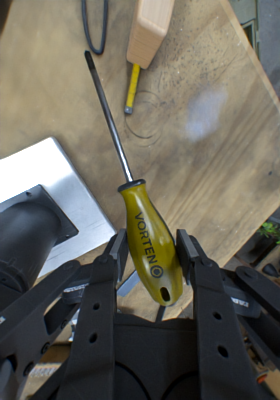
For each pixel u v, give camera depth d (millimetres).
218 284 59
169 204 219
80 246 190
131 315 50
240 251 1710
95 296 51
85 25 122
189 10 139
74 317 252
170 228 238
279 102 202
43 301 55
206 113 181
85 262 220
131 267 248
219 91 175
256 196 262
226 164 218
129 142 171
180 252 101
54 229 147
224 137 200
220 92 176
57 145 143
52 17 118
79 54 131
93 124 154
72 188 160
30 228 118
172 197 216
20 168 140
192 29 145
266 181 254
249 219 281
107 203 193
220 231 272
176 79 158
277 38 920
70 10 120
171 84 159
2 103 130
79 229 181
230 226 274
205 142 196
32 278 101
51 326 63
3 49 118
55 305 72
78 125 151
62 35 124
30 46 121
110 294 52
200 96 172
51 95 137
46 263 187
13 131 139
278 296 53
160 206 216
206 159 206
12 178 142
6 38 116
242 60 168
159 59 148
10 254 92
